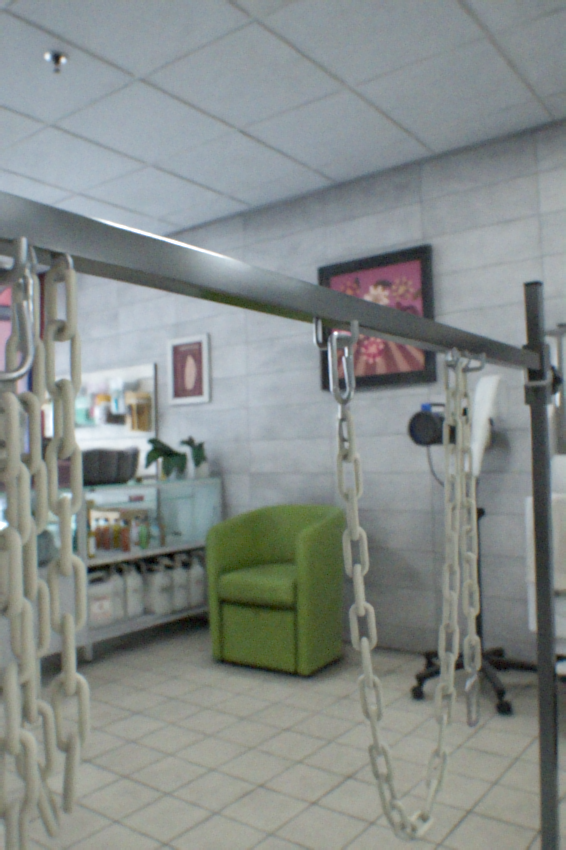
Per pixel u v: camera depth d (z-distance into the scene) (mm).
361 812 2004
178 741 2549
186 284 426
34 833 1919
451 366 744
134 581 3908
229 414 4365
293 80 2775
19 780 2247
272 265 4174
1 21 2309
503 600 3309
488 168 3374
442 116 3114
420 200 3593
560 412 2712
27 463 335
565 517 2377
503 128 3243
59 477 3492
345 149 3446
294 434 4062
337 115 3085
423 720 2683
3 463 307
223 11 2310
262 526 3815
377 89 2862
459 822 1927
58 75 2671
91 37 2429
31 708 325
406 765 2300
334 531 3420
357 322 529
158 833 1915
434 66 2690
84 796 2136
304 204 4037
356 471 539
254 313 4253
